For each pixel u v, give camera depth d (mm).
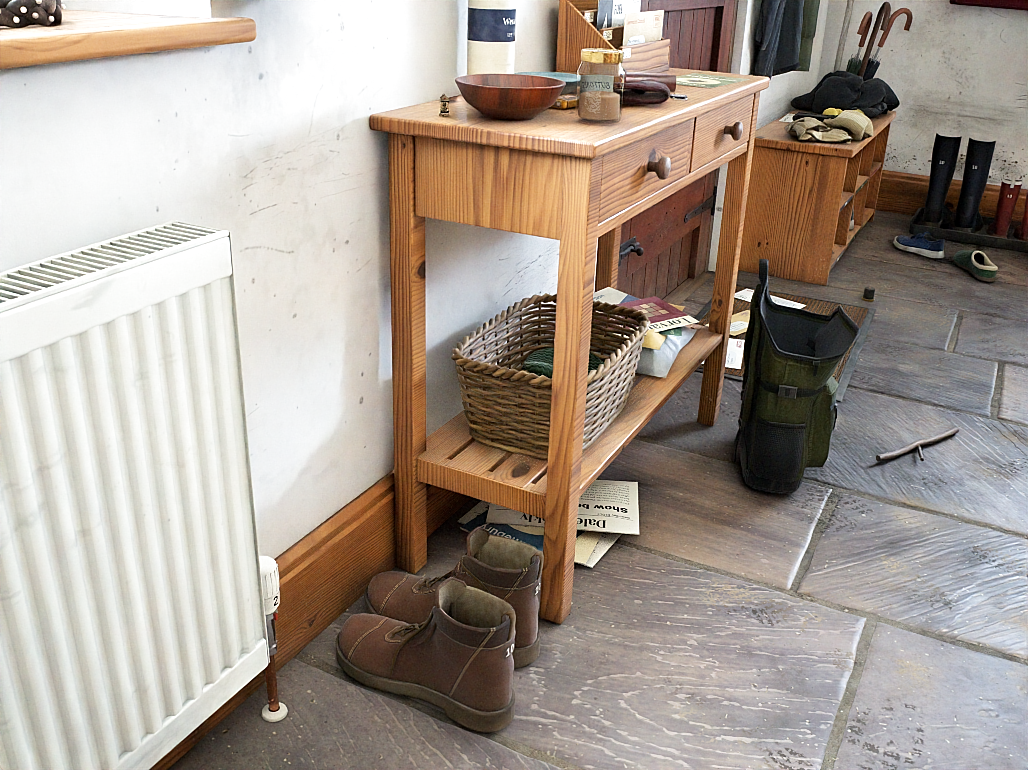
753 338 1974
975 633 1638
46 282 888
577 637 1604
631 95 1575
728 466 2151
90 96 996
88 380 935
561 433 1487
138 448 1008
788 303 3133
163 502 1062
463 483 1624
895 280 3437
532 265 2057
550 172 1350
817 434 2016
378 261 1539
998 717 1453
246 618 1239
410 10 1465
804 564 1819
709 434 2293
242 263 1260
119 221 1066
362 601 1670
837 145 3191
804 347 2224
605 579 1754
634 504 1926
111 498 991
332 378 1498
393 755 1355
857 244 3848
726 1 2967
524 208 1388
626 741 1393
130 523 1028
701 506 1994
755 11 3172
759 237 3389
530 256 2038
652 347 1996
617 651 1574
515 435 1654
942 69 4068
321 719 1412
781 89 3737
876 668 1552
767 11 3120
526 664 1526
